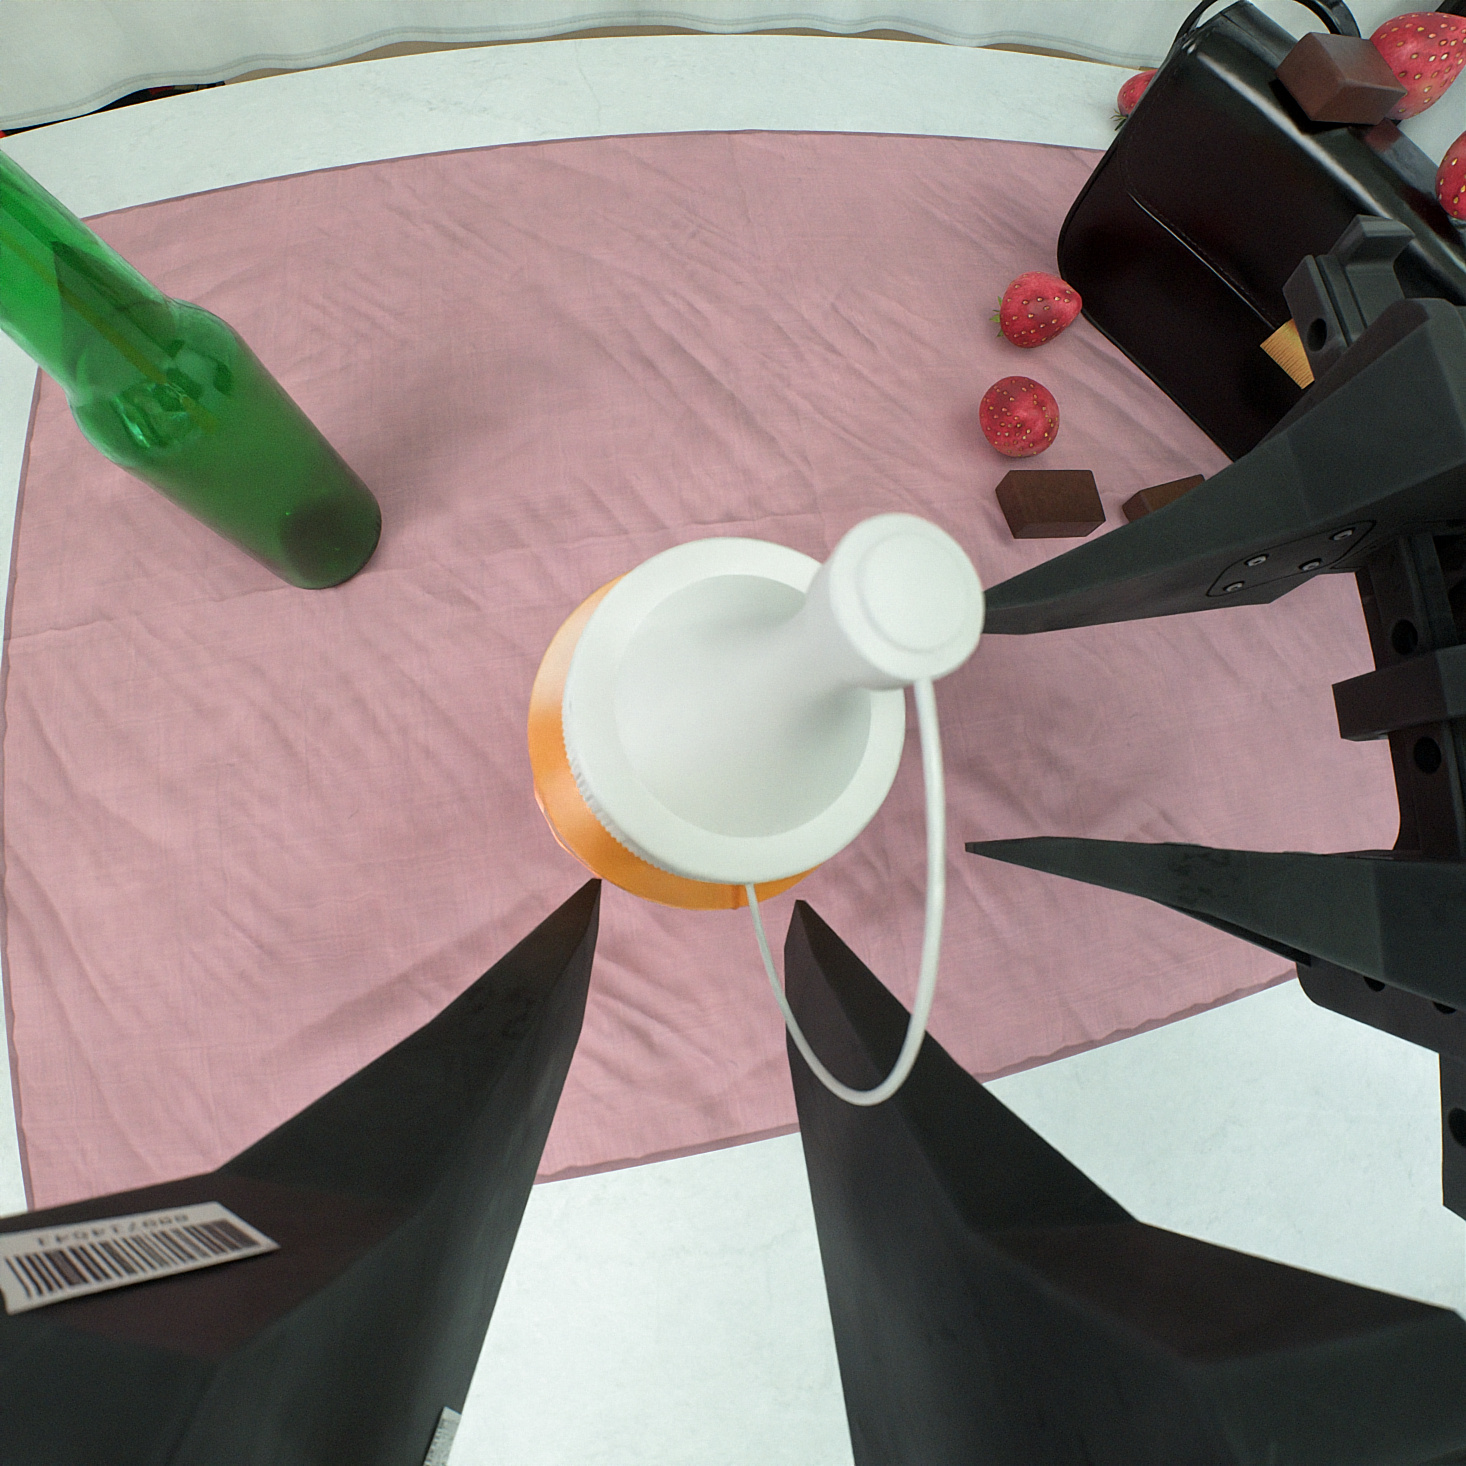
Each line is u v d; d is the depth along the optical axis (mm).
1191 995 266
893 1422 51
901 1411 50
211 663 253
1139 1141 254
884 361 305
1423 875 68
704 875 70
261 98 308
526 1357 220
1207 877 82
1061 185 342
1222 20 191
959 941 261
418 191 302
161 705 248
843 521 287
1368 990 91
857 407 299
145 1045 225
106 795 239
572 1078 240
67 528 256
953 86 352
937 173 333
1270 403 278
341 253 291
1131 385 319
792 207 318
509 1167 62
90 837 236
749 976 252
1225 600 116
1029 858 92
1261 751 289
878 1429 53
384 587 265
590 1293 226
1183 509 89
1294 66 178
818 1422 224
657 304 300
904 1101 59
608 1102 240
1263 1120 260
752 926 256
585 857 86
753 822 70
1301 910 77
